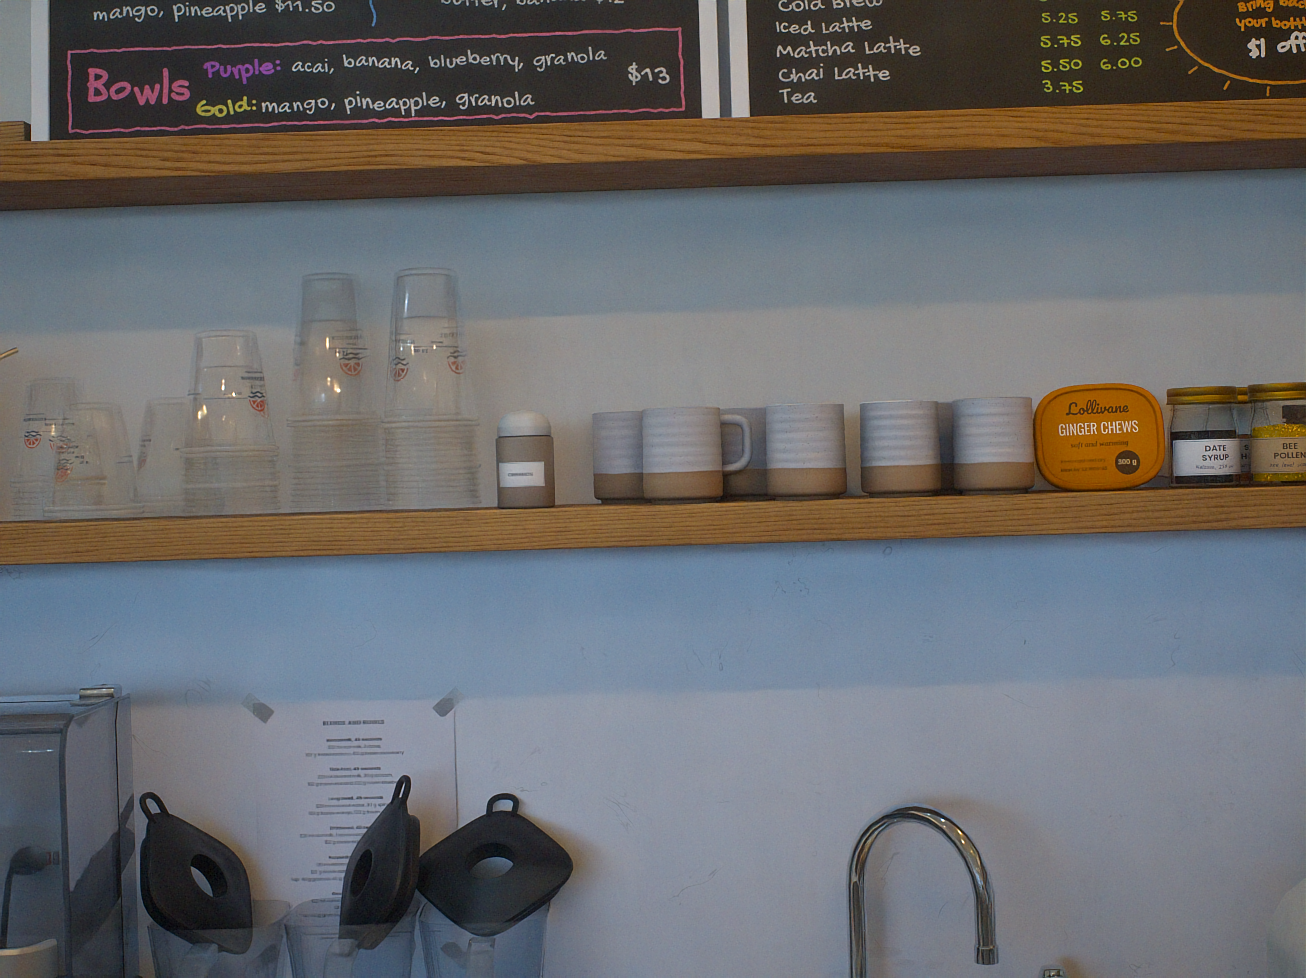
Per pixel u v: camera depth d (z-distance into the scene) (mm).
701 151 1921
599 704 2118
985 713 2109
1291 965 1880
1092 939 2110
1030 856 2110
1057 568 2106
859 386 2120
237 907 2022
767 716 2114
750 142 1920
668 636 2116
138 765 2130
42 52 2085
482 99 2074
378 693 2123
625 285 2124
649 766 2118
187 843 2016
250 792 2127
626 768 2118
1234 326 2111
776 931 2117
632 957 2121
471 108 2074
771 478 1955
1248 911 2106
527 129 1925
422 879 2027
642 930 2120
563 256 2125
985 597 2108
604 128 1923
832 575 2111
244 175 1937
